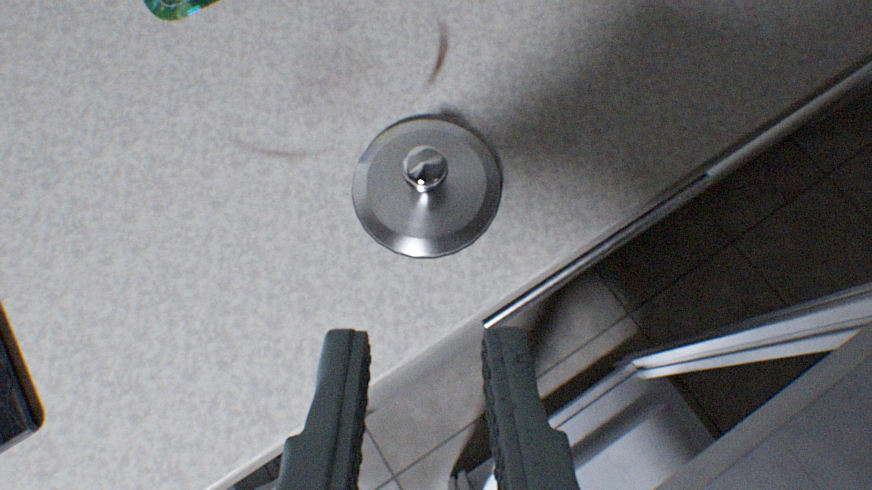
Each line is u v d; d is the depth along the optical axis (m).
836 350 0.363
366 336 0.138
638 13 0.269
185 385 0.215
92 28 0.270
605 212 0.237
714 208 1.198
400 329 0.222
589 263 0.305
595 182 0.241
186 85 0.259
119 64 0.263
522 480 0.102
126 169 0.245
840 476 0.294
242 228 0.236
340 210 0.238
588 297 1.138
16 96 0.258
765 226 1.184
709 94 0.255
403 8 0.272
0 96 0.258
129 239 0.235
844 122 1.262
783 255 1.163
